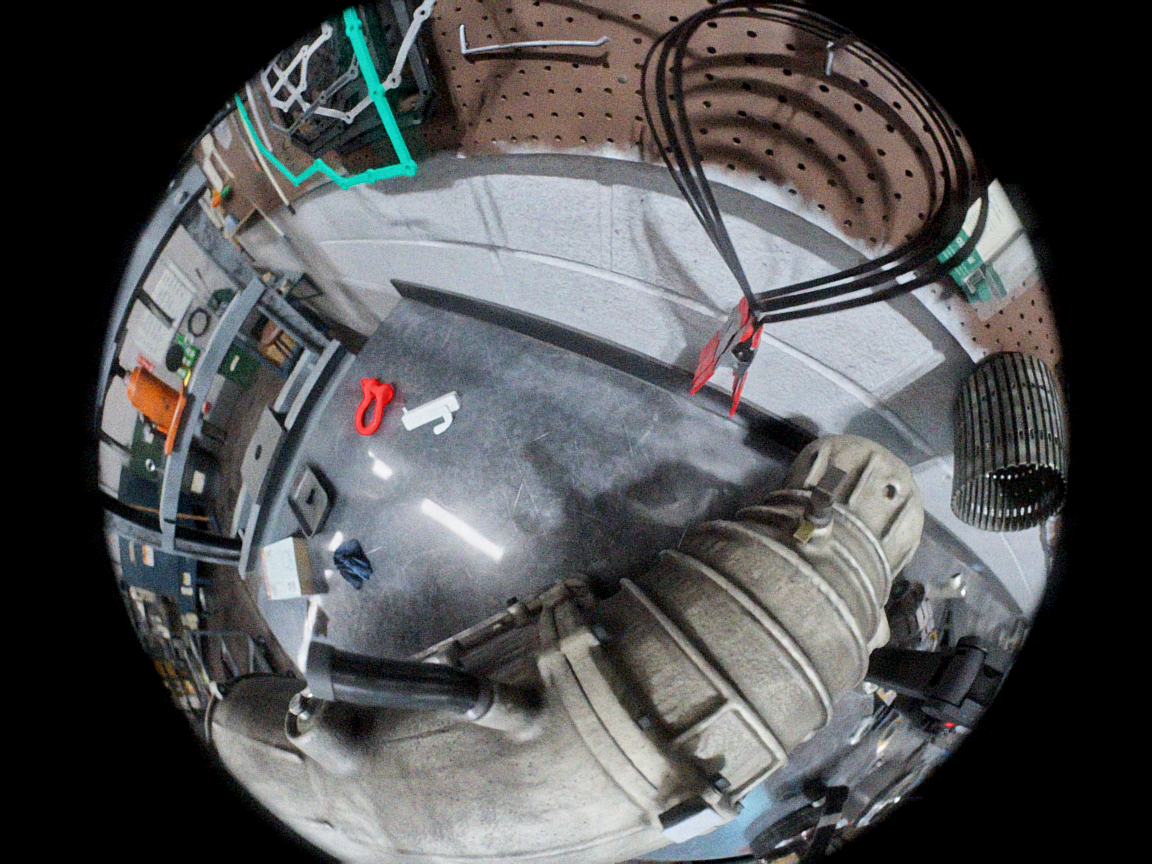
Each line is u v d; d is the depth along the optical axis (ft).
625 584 0.829
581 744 0.388
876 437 1.088
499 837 0.202
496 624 1.225
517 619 1.043
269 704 0.368
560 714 0.456
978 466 0.305
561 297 1.540
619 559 1.534
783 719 0.362
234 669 1.932
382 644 1.413
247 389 6.547
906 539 0.612
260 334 6.753
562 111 0.507
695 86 0.320
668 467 1.671
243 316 1.146
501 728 0.390
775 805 0.656
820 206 0.493
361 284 2.571
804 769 0.786
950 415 0.616
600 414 1.803
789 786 0.736
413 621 1.470
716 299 1.059
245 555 1.519
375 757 0.345
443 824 0.206
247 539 1.571
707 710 0.414
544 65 0.356
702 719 0.392
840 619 0.450
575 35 0.245
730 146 0.441
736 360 0.685
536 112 0.524
